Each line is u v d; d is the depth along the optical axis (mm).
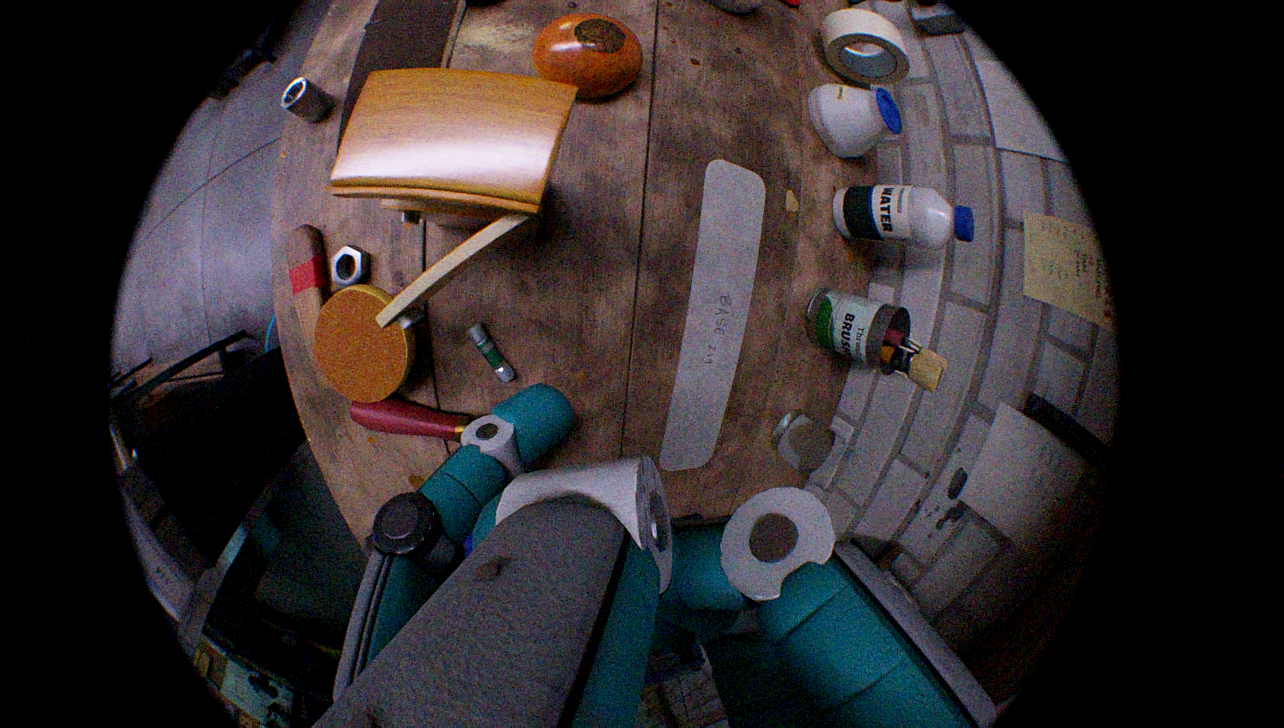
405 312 103
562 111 71
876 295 323
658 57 160
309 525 1092
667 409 307
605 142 191
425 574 50
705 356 291
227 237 444
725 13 135
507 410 84
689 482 361
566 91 68
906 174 218
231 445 303
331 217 150
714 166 216
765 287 280
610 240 227
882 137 167
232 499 261
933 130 143
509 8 106
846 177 247
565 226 214
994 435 156
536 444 86
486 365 242
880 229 212
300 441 554
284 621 1364
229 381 329
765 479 408
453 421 228
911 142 186
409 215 114
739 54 164
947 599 165
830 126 193
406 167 65
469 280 211
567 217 211
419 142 63
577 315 246
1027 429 110
